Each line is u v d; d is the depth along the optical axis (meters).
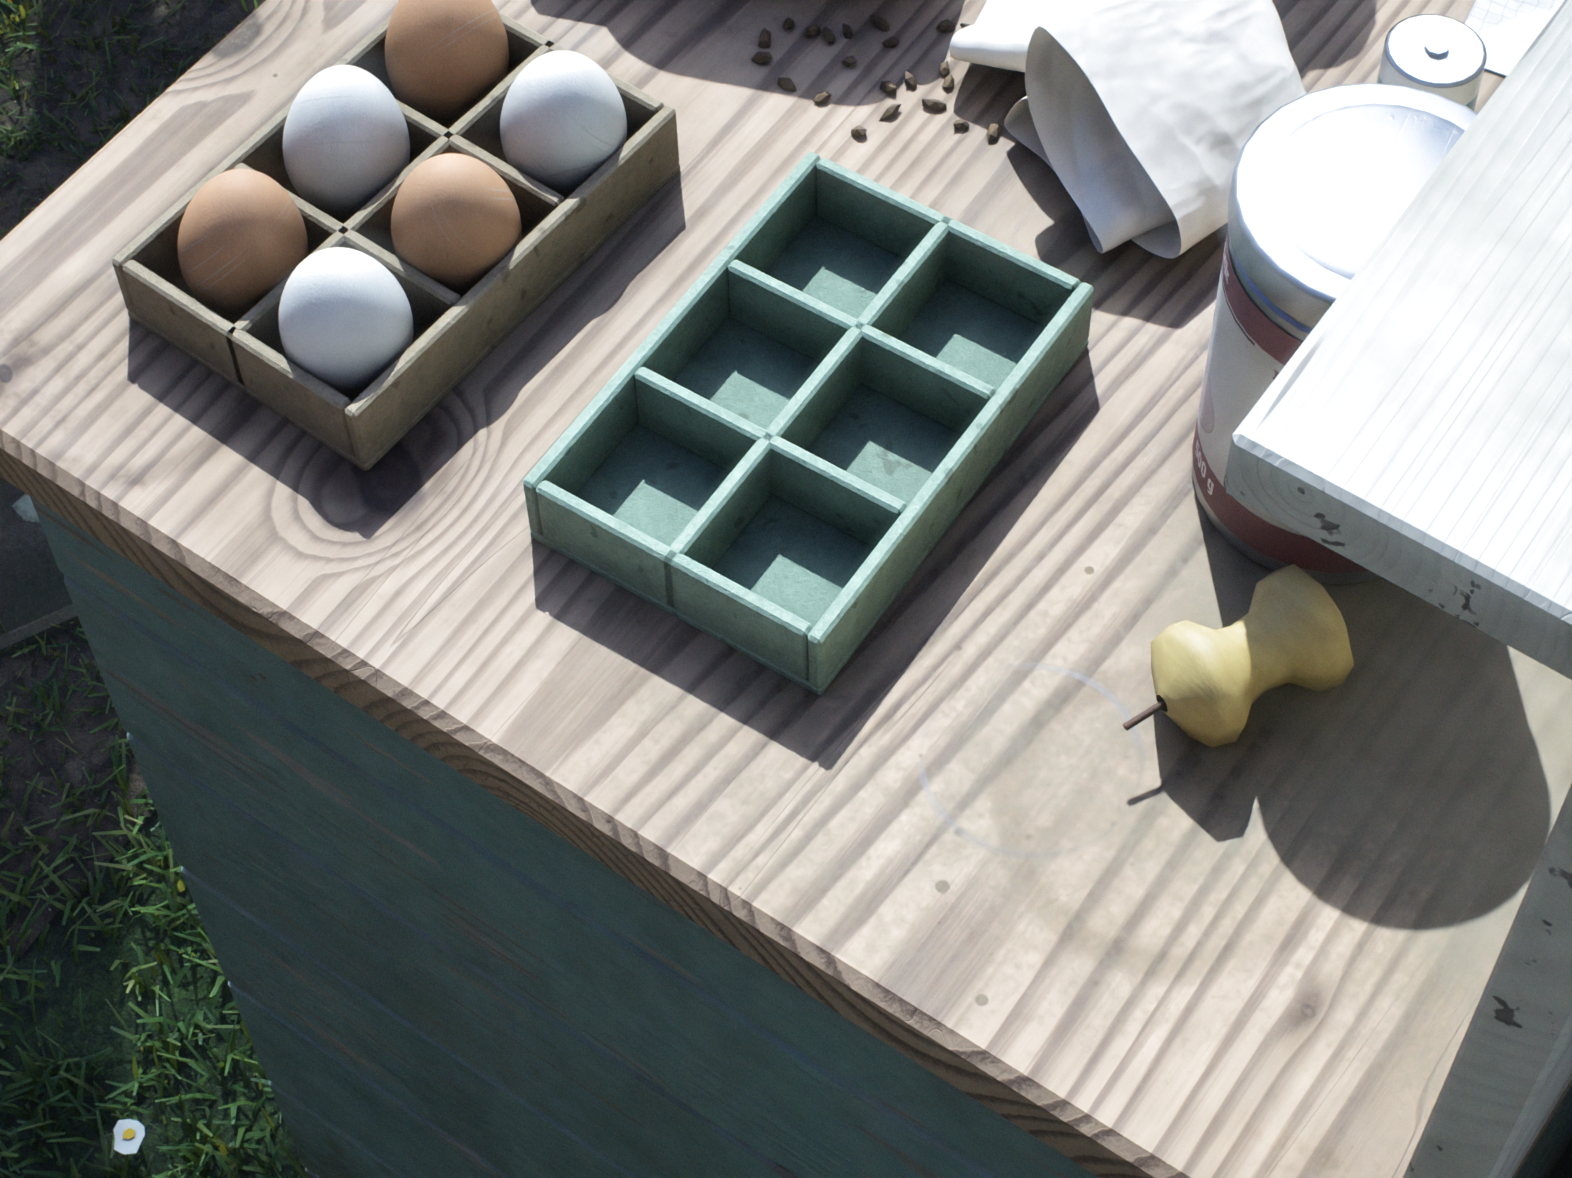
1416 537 0.505
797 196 0.940
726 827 0.838
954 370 0.891
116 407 0.928
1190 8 0.947
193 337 0.924
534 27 1.018
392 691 0.870
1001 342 0.930
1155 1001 0.805
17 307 0.953
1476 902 0.819
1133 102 0.928
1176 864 0.829
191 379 0.934
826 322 0.906
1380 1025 0.799
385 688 0.871
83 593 1.047
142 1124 1.726
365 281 0.885
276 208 0.906
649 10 1.021
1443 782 0.841
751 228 0.924
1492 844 0.829
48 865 1.820
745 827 0.838
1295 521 0.524
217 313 0.944
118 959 1.791
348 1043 1.274
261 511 0.904
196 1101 1.737
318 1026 1.284
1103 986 0.808
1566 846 0.545
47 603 1.906
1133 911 0.821
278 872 1.149
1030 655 0.869
